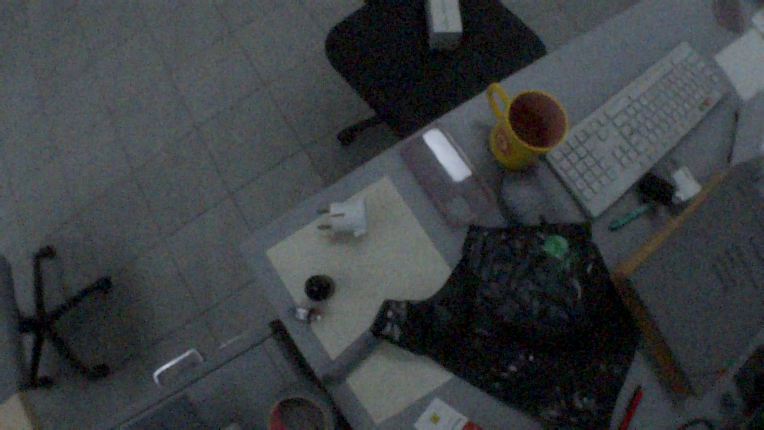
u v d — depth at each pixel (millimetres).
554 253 488
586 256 498
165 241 1292
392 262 555
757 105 536
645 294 487
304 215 569
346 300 545
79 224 1304
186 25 1466
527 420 508
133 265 1275
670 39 633
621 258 553
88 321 1232
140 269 1272
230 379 541
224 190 1327
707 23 644
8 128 1392
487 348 526
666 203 529
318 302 544
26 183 1339
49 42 1476
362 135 1362
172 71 1423
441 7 848
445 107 883
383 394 519
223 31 1456
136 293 1255
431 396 518
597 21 1464
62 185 1335
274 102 1390
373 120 1258
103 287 1215
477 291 538
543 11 1470
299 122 1373
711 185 555
